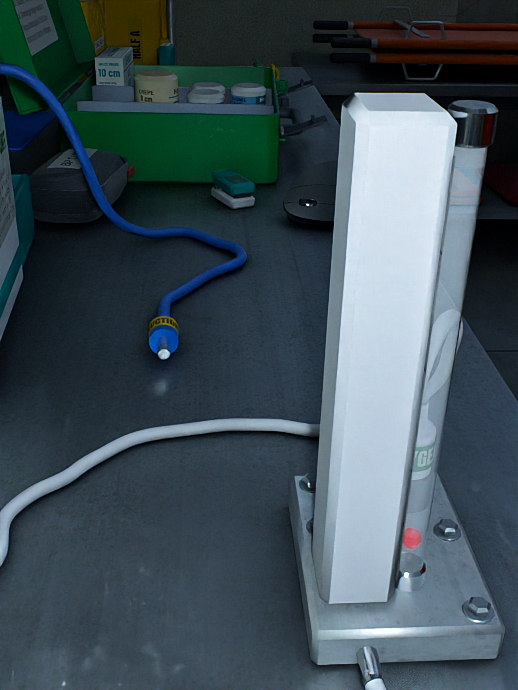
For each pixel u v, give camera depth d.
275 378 0.605
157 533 0.451
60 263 0.794
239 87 1.163
